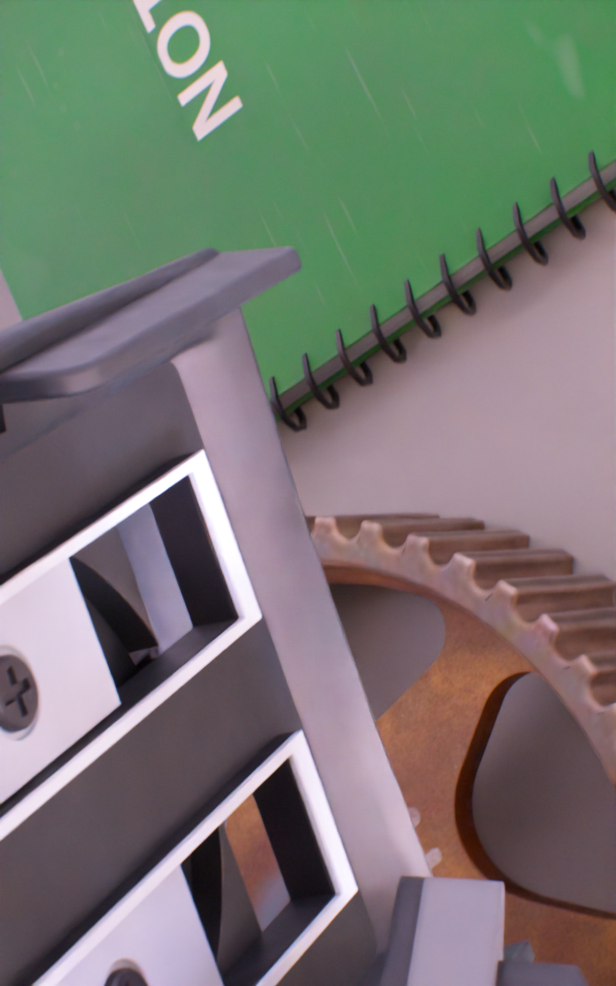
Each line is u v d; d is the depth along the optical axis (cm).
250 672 18.7
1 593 15.9
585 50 43.4
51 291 50.2
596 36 43.3
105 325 16.9
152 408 18.3
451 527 45.0
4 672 16.0
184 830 17.4
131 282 17.6
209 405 18.8
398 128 45.6
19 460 16.7
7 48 50.7
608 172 43.9
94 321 17.1
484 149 44.6
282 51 47.0
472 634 43.5
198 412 18.7
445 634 43.7
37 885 16.0
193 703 18.0
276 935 18.4
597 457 44.8
